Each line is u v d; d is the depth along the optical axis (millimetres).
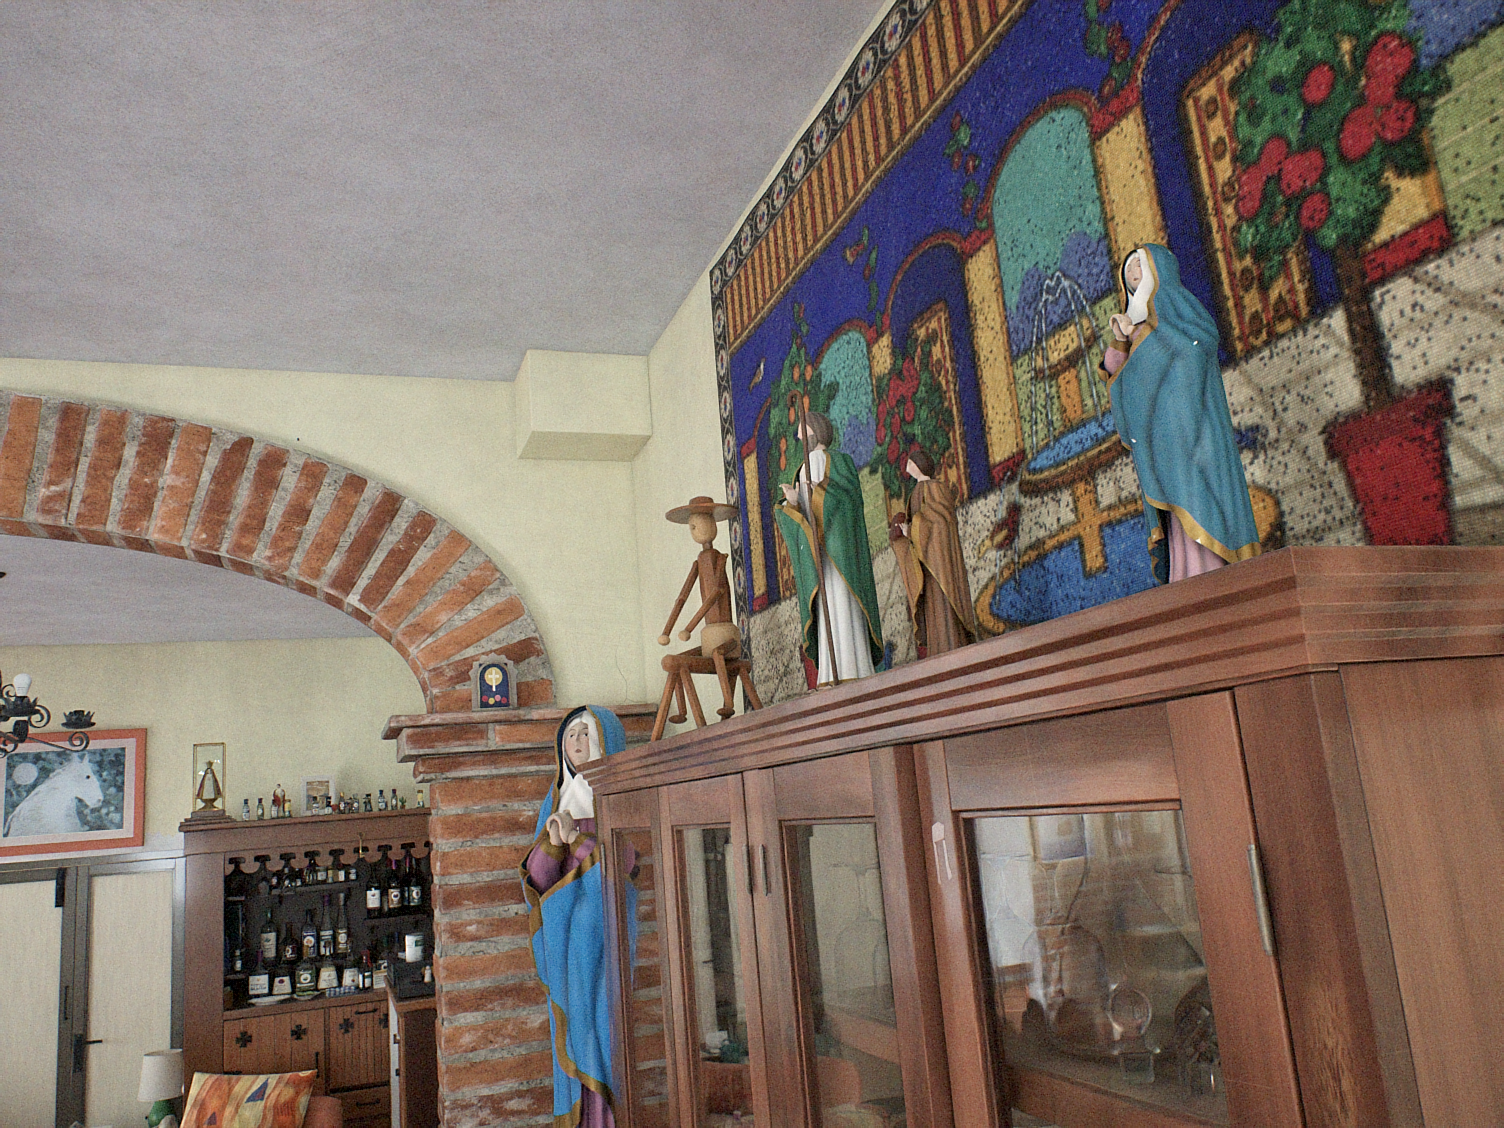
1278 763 636
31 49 1575
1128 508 1131
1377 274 859
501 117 1832
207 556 2604
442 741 2566
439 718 2542
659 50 1704
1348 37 881
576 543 2893
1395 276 844
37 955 5596
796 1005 1289
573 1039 2249
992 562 1366
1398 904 600
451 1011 2511
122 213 2003
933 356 1497
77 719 4472
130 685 5982
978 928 944
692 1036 1684
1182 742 706
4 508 2430
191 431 2602
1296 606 601
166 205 1992
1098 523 1173
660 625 2741
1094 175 1180
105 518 2499
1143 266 878
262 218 2063
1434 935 603
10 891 5619
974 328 1406
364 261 2252
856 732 1125
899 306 1583
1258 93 969
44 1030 5534
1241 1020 659
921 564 1202
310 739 6231
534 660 2760
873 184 1658
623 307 2561
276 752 6156
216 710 6100
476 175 1989
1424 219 822
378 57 1662
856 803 1110
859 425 1714
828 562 1423
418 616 2687
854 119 1719
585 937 2260
